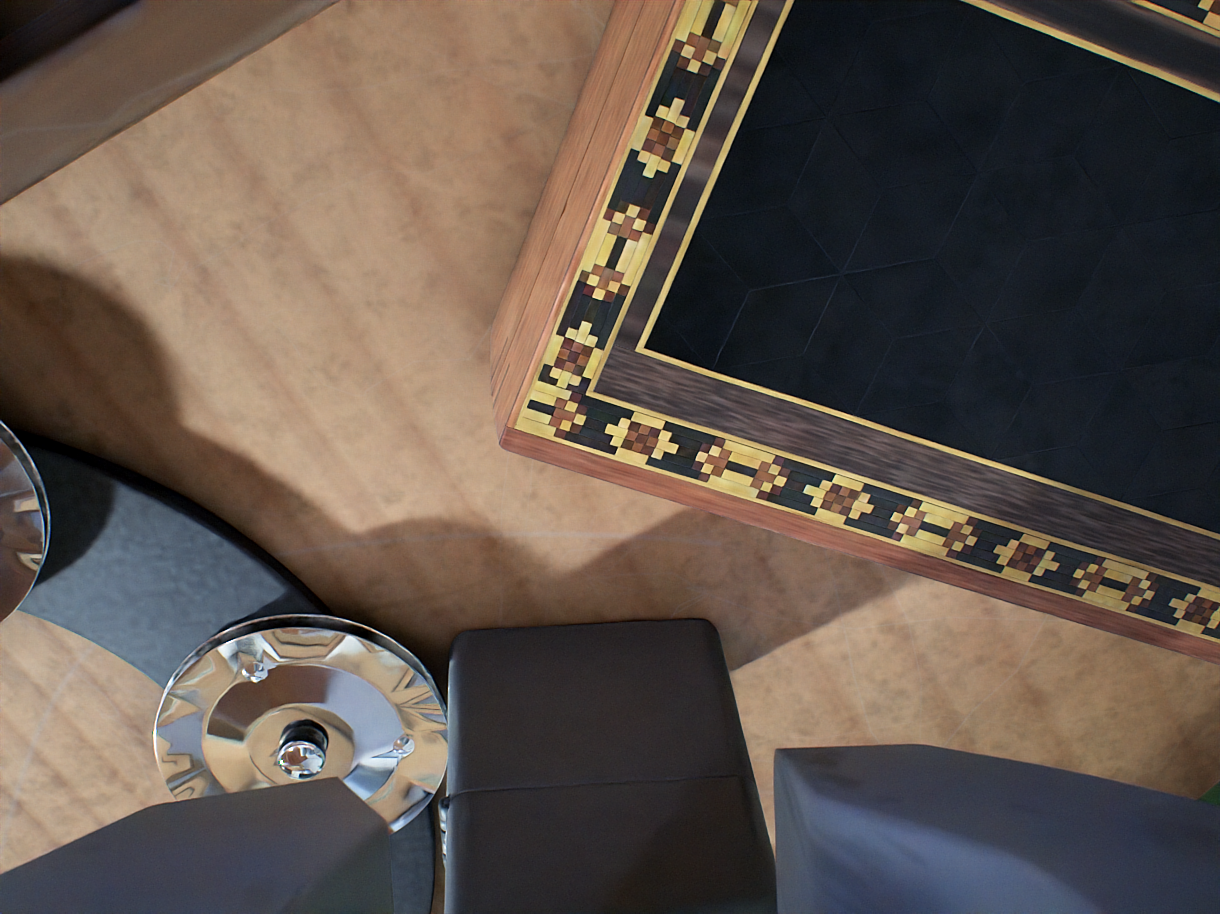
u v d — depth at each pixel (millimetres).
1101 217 156
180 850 89
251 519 204
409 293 190
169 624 206
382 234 186
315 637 205
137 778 223
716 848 174
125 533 199
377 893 88
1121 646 224
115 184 181
